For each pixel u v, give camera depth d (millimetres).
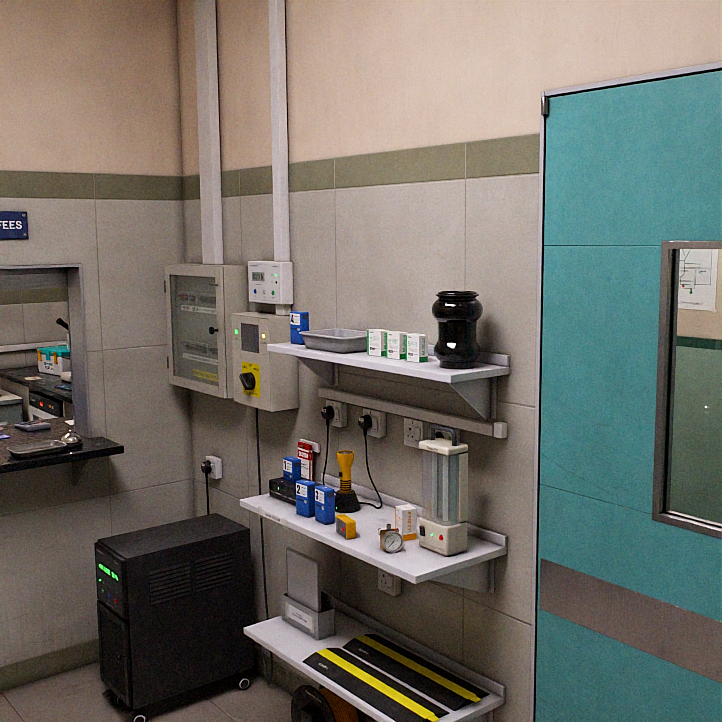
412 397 2715
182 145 3721
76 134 3456
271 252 3255
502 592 2493
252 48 3238
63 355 5804
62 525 3576
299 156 3071
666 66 1956
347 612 3070
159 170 3683
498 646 2525
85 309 3543
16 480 3444
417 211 2620
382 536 2431
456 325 2327
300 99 3035
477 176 2419
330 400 3004
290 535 3333
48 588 3567
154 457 3796
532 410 2344
